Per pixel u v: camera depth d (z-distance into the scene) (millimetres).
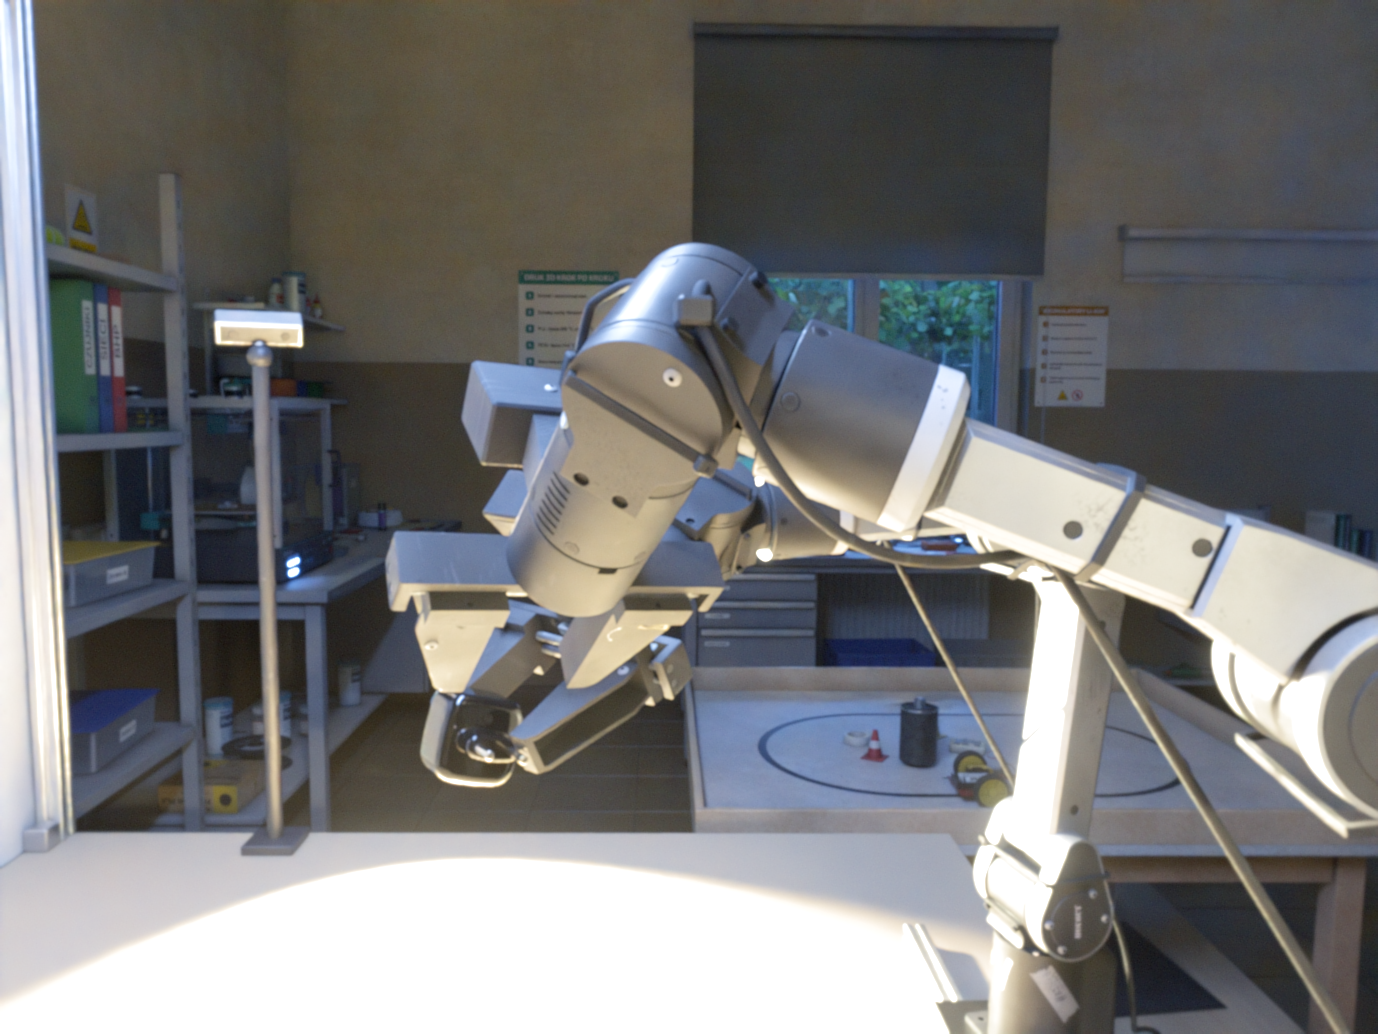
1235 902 2741
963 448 340
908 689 2739
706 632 3700
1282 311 4466
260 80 4024
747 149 4344
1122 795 1994
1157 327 4463
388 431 4447
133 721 2417
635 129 4342
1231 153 4396
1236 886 2835
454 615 442
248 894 1126
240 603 2685
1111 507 333
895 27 4267
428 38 4291
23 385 1205
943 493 343
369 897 1121
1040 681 803
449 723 561
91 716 2321
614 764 3780
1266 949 2499
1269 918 393
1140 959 2130
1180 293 4450
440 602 439
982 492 339
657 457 357
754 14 4305
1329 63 4367
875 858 1231
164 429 2495
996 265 4407
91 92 2836
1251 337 4474
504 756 557
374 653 3993
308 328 4198
